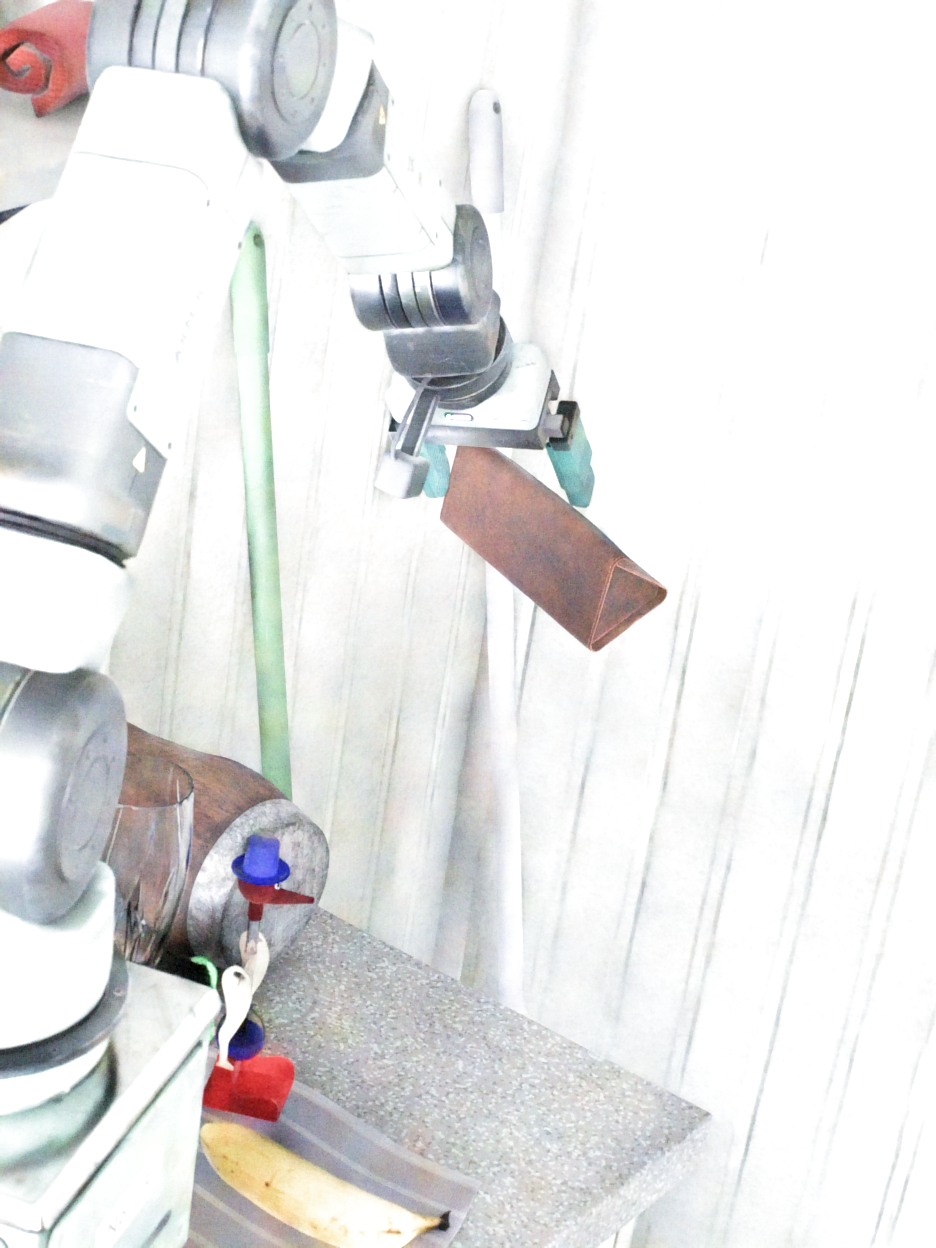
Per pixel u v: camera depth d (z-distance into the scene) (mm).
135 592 2118
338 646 2387
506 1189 1659
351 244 1548
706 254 2328
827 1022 2479
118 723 1269
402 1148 1679
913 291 2222
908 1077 2443
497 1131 1710
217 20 1281
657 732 2501
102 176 1282
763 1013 2519
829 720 2387
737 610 2412
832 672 2372
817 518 2337
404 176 1505
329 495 2290
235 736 2306
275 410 2182
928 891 2376
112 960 1331
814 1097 2511
